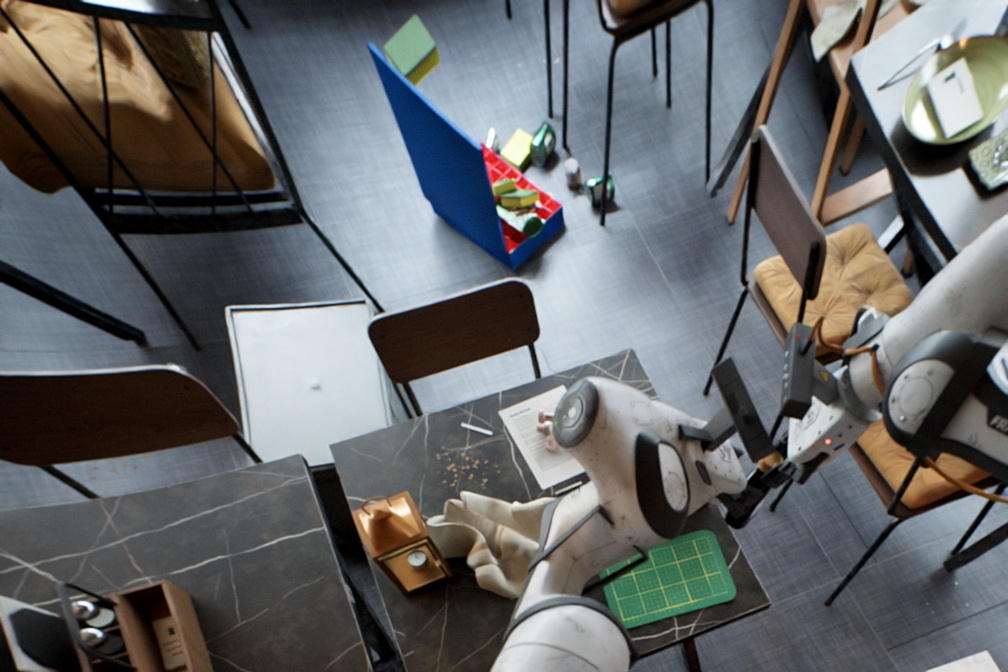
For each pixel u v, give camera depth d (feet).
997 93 5.471
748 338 8.052
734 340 8.043
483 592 4.169
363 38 9.458
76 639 3.474
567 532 2.129
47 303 7.464
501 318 4.938
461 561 4.248
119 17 6.165
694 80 9.418
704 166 8.999
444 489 4.442
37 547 4.258
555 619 1.610
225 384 7.773
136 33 6.480
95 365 7.776
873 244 6.301
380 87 9.280
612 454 2.001
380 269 8.409
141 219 6.943
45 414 4.509
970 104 5.433
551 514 2.264
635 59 9.521
